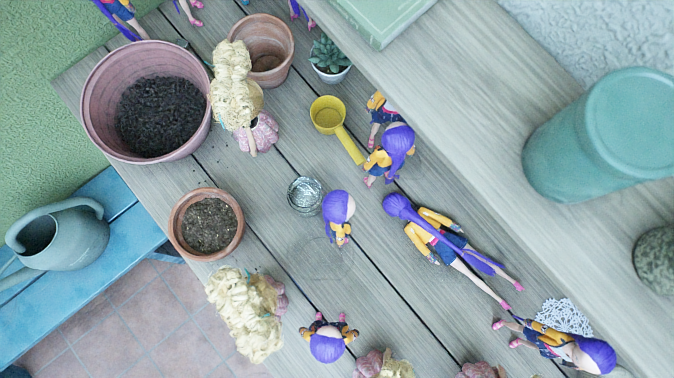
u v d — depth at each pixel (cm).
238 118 63.3
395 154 60.5
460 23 50.7
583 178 38.7
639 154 34.5
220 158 88.0
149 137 86.3
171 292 166.6
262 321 56.0
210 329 164.0
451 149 47.8
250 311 56.0
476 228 85.2
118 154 77.7
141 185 86.8
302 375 80.0
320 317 81.0
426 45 50.2
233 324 56.9
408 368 57.5
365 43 50.2
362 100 90.3
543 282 83.3
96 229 119.7
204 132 84.2
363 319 82.0
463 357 80.7
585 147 35.6
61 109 101.4
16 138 99.1
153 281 167.4
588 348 53.2
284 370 80.2
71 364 161.6
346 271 83.7
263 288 60.9
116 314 165.1
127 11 77.9
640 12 39.5
